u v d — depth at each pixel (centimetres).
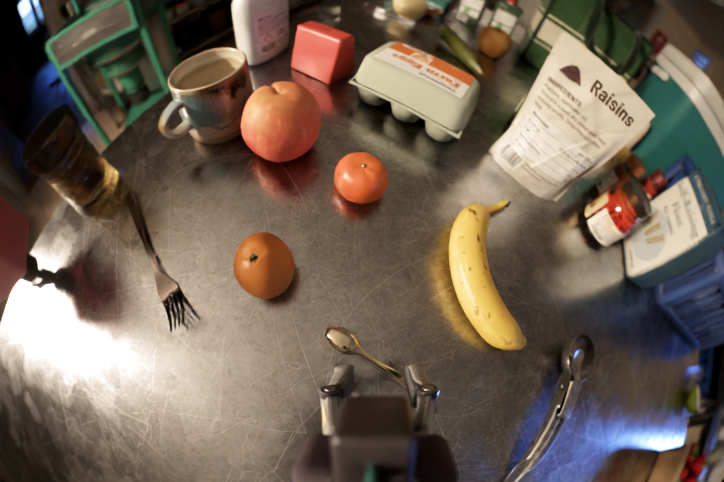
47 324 13.8
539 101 22.1
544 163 25.7
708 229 12.1
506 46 43.9
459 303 22.5
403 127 31.8
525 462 14.9
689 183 16.4
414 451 5.1
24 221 12.3
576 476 13.7
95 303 16.9
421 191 27.5
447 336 21.0
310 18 45.8
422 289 22.7
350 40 29.7
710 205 12.1
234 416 15.8
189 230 22.2
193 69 23.6
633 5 135.6
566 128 21.5
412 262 23.8
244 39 30.1
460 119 26.7
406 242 24.6
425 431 9.0
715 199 11.6
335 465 5.1
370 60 27.0
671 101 25.8
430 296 22.5
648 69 34.3
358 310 21.2
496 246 25.8
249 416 16.1
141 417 13.6
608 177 30.1
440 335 21.0
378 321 21.0
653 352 21.3
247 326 19.3
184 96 20.0
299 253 22.8
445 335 21.1
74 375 12.9
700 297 16.7
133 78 86.8
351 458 5.1
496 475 15.0
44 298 14.9
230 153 26.7
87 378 13.3
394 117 32.4
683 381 18.1
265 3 26.8
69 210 20.2
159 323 17.9
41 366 11.3
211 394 16.3
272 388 17.4
